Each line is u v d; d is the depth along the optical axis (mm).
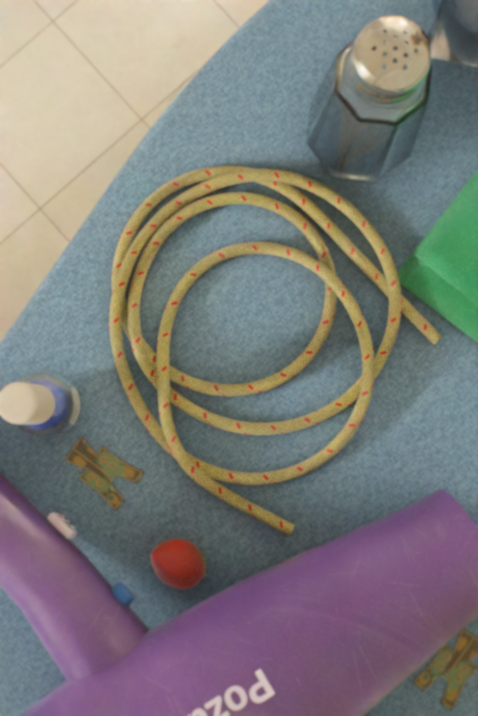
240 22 1403
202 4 1405
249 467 449
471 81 459
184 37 1402
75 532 423
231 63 460
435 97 459
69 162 1392
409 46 357
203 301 454
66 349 453
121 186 457
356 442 449
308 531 447
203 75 461
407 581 380
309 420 444
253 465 449
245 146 458
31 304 455
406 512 404
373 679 377
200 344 452
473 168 457
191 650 378
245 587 397
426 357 451
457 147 457
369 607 376
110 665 390
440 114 458
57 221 1386
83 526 447
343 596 379
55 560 405
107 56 1401
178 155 458
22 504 418
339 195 451
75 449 449
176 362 452
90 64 1400
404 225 455
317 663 370
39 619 400
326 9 462
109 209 456
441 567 382
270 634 374
